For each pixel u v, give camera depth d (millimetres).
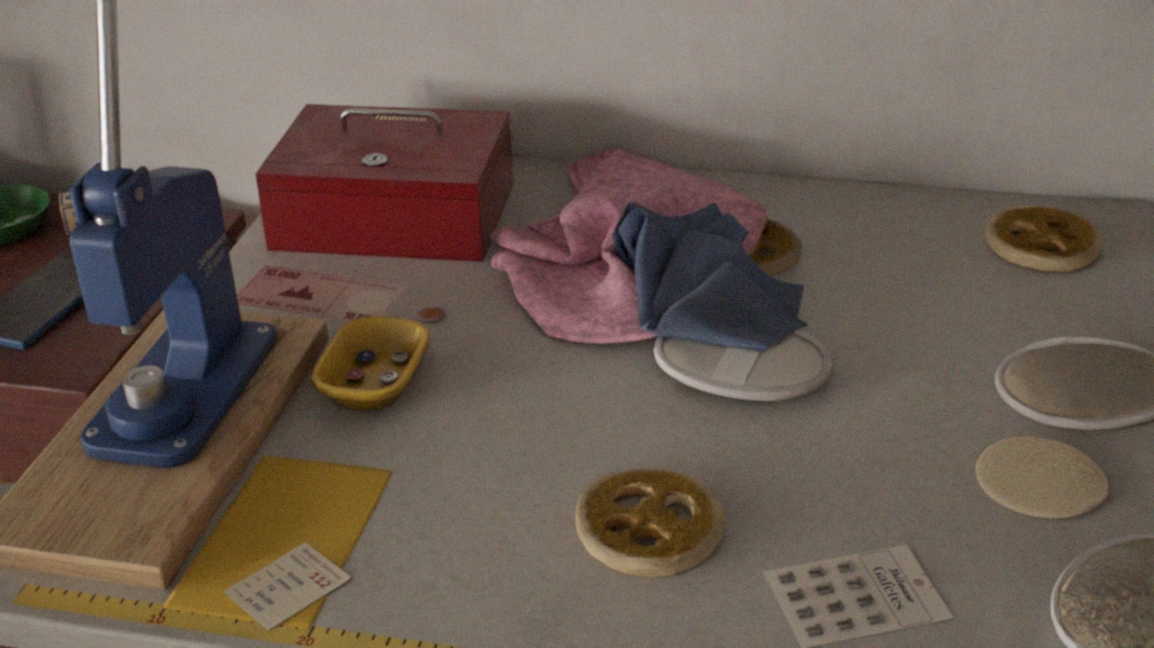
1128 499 977
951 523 960
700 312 1129
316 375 1078
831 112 1357
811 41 1324
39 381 1268
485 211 1266
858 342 1147
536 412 1077
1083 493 975
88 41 1492
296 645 879
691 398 1088
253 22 1438
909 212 1328
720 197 1280
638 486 983
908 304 1193
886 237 1289
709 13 1331
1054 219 1289
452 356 1144
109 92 923
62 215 1480
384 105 1457
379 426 1067
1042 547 938
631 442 1043
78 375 1275
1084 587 888
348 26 1418
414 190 1238
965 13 1280
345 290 1233
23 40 1508
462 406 1086
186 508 961
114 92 925
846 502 981
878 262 1252
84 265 936
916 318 1175
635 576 924
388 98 1452
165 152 1546
